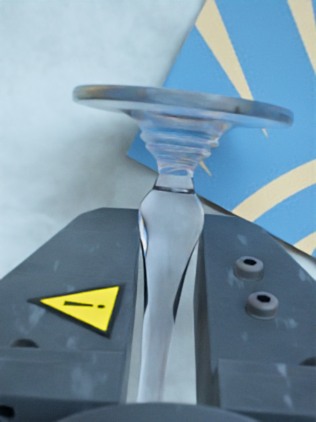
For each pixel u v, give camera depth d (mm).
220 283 157
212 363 131
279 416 111
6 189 205
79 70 203
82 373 115
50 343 133
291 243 207
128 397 211
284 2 202
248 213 206
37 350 120
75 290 150
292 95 204
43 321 139
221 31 202
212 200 205
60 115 204
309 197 206
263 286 157
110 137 205
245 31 202
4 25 201
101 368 117
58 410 110
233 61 202
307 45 203
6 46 202
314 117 205
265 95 204
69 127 204
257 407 111
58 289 150
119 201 207
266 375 118
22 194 205
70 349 132
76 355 119
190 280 209
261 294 148
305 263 211
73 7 202
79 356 119
